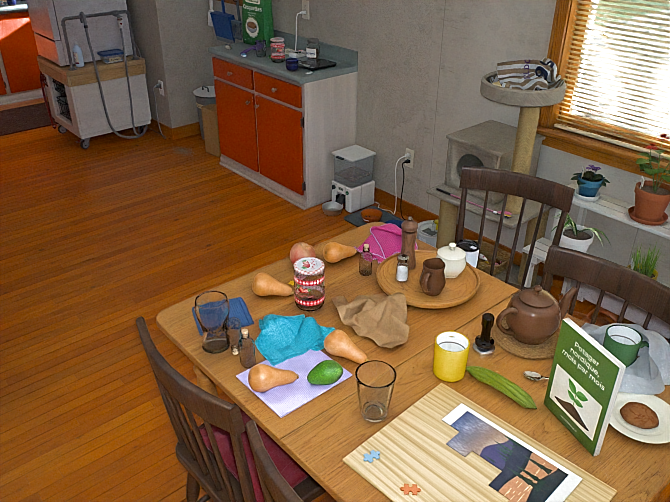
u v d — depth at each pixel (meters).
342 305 1.734
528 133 2.643
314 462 1.326
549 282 1.895
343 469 1.311
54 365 2.716
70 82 4.580
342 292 1.878
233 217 3.926
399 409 1.462
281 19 4.272
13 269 3.385
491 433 1.389
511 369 1.584
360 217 3.930
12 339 2.869
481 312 1.795
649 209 2.517
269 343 1.657
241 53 4.073
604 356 1.255
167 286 3.252
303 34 4.150
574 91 2.895
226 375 1.559
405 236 1.883
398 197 3.970
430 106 3.526
